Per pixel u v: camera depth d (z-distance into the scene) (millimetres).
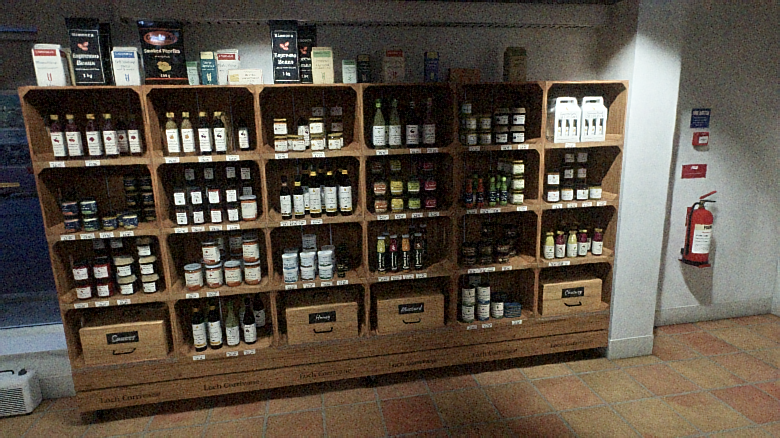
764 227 3348
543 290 2744
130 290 2320
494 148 2476
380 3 2445
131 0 2231
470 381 2704
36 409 2546
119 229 2255
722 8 2932
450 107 2447
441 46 2653
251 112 2516
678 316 3360
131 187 2398
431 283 2815
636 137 2627
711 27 2945
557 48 2784
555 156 2905
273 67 2297
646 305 2880
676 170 3113
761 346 3027
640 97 2581
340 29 2533
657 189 2723
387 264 2614
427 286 2767
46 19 2265
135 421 2420
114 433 2331
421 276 2550
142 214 2466
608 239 2793
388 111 2653
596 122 2609
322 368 2557
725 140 3136
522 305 2863
